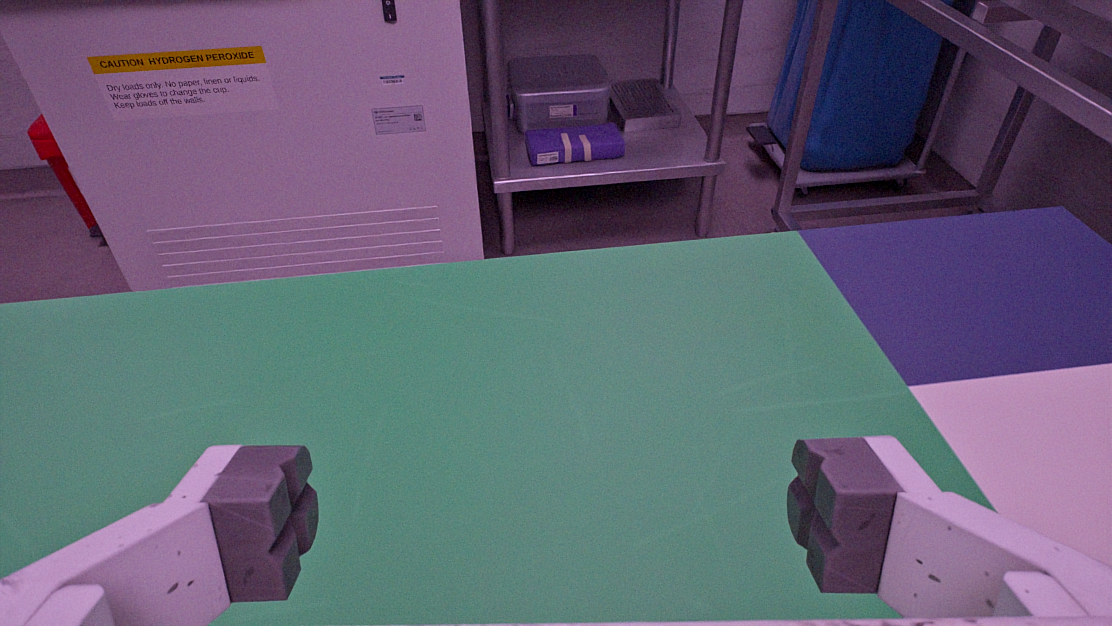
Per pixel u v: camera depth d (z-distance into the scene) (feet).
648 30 7.618
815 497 0.350
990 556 0.289
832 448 0.358
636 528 1.159
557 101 6.750
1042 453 1.259
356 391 1.402
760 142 7.446
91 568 0.280
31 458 1.290
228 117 4.484
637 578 1.093
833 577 0.342
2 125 7.368
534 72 7.004
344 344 1.506
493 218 7.351
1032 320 1.525
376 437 1.313
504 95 5.848
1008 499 1.188
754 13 7.651
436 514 1.186
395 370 1.445
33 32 4.031
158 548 0.305
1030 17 3.730
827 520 0.336
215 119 4.481
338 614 1.058
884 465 0.344
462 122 4.709
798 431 1.306
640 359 1.456
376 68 4.410
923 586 0.320
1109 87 5.481
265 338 1.525
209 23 4.121
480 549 1.135
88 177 4.614
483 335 1.520
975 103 6.935
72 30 4.050
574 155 6.461
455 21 4.294
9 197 7.819
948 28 3.819
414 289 1.644
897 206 6.329
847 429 1.308
